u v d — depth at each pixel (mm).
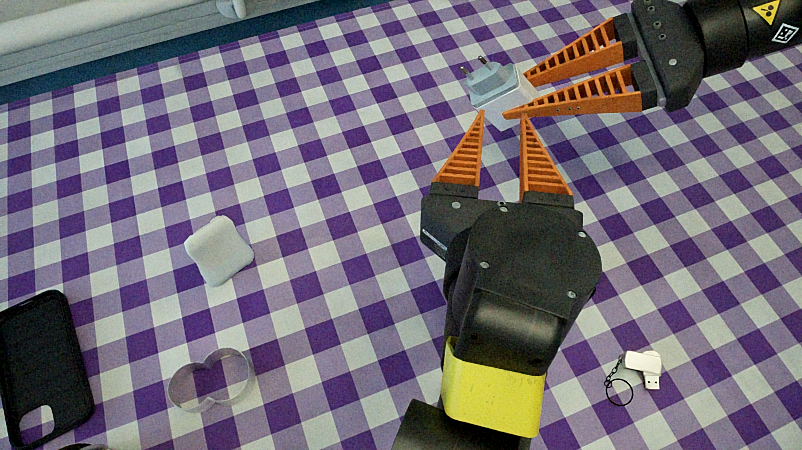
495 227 230
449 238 327
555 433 475
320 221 589
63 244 575
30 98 687
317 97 685
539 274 213
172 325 527
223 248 519
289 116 668
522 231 229
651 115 669
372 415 484
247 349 515
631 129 657
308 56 724
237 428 478
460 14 769
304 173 623
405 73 707
